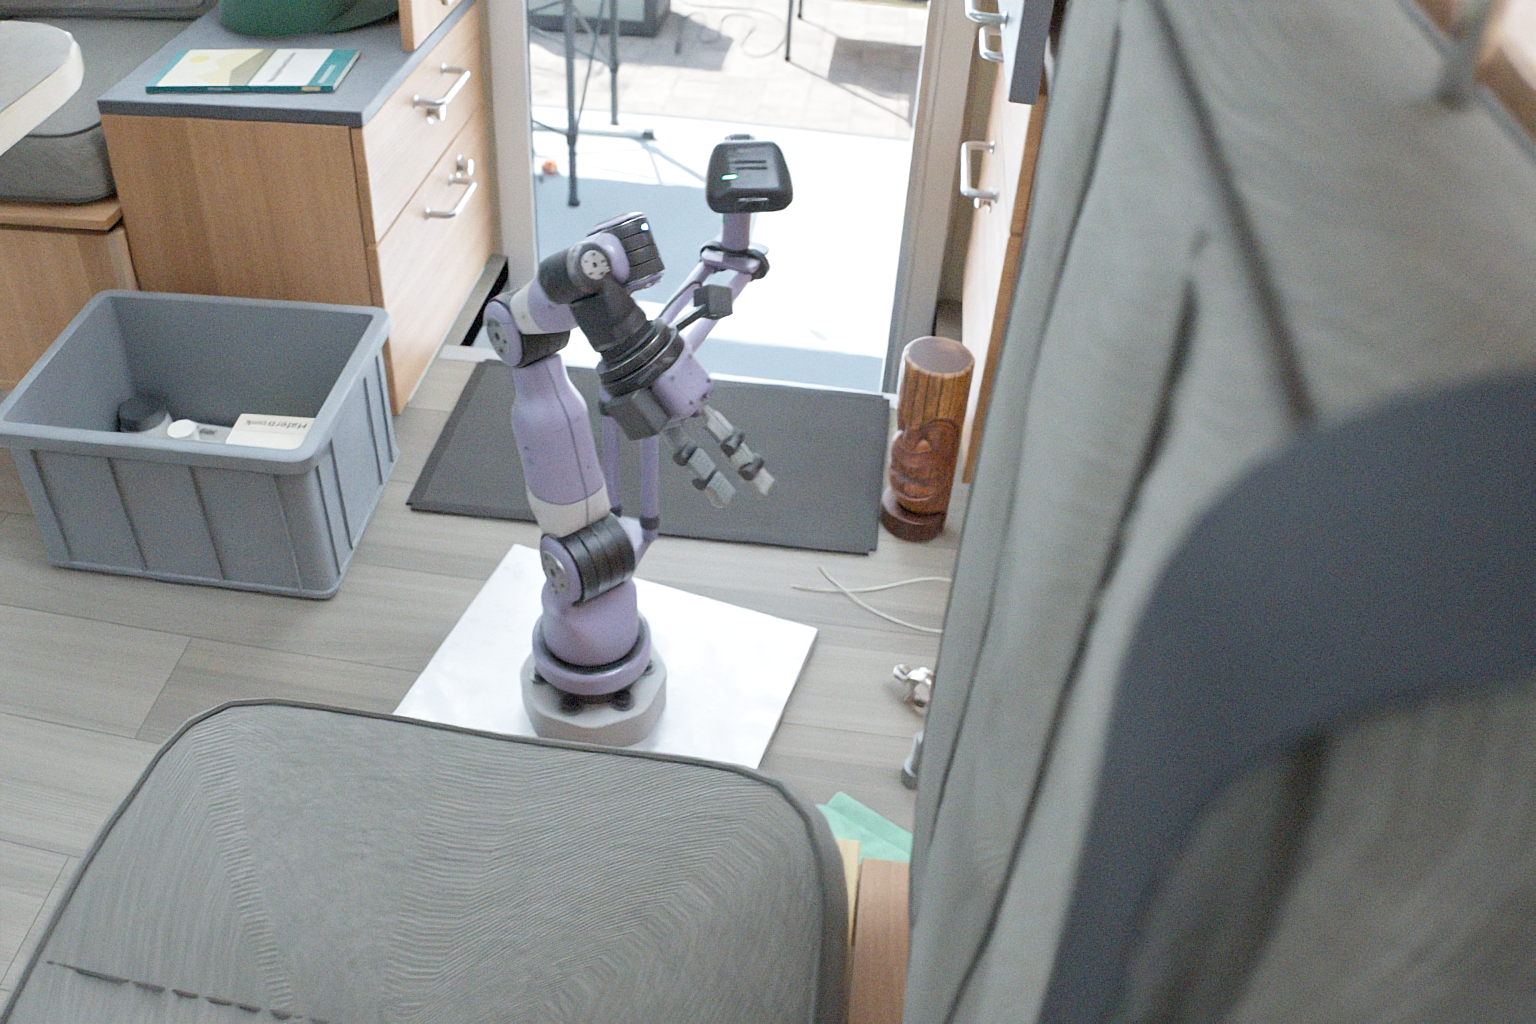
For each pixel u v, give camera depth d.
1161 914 0.221
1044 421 0.399
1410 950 0.163
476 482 1.654
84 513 1.435
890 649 1.476
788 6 4.819
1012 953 0.353
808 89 4.763
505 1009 0.690
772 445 1.737
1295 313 0.211
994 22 1.307
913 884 0.715
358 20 1.653
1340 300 0.203
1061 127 0.455
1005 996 0.354
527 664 1.358
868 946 0.855
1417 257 0.203
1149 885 0.165
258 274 1.613
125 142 1.510
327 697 1.379
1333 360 0.197
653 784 0.825
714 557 1.578
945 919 0.485
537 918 0.735
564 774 0.827
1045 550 0.370
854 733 1.381
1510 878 0.154
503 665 1.415
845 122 4.553
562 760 0.837
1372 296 0.200
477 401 1.781
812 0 5.527
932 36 1.748
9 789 1.252
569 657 1.278
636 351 0.957
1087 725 0.292
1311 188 0.229
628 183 4.113
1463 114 0.251
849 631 1.495
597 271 0.934
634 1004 0.698
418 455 1.697
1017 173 1.331
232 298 1.566
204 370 1.627
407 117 1.607
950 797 0.536
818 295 3.650
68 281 1.631
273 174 1.518
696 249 3.812
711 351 3.414
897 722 1.395
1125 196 0.332
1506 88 0.291
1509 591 0.127
